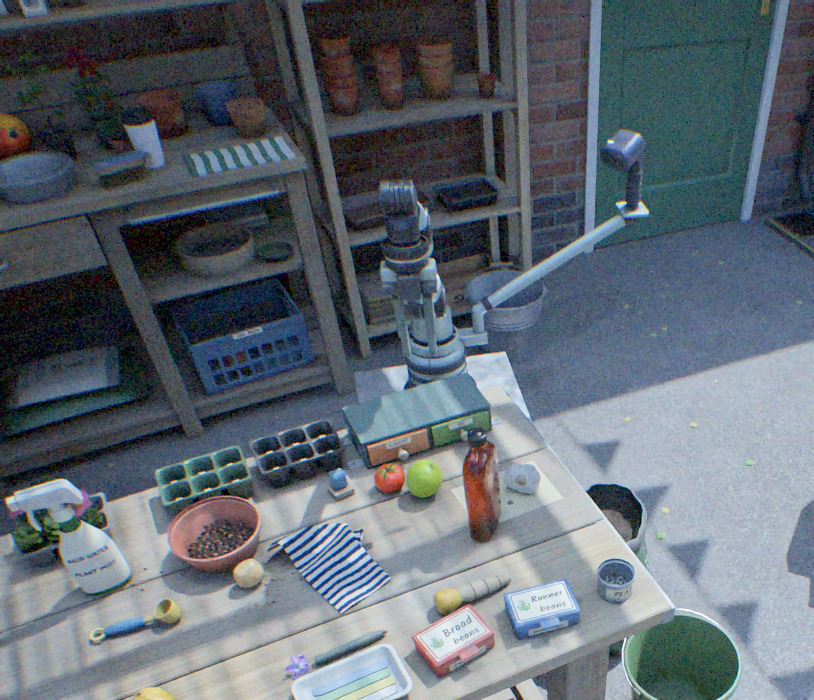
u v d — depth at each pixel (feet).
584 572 4.521
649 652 6.783
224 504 4.499
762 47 10.864
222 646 4.066
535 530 4.702
